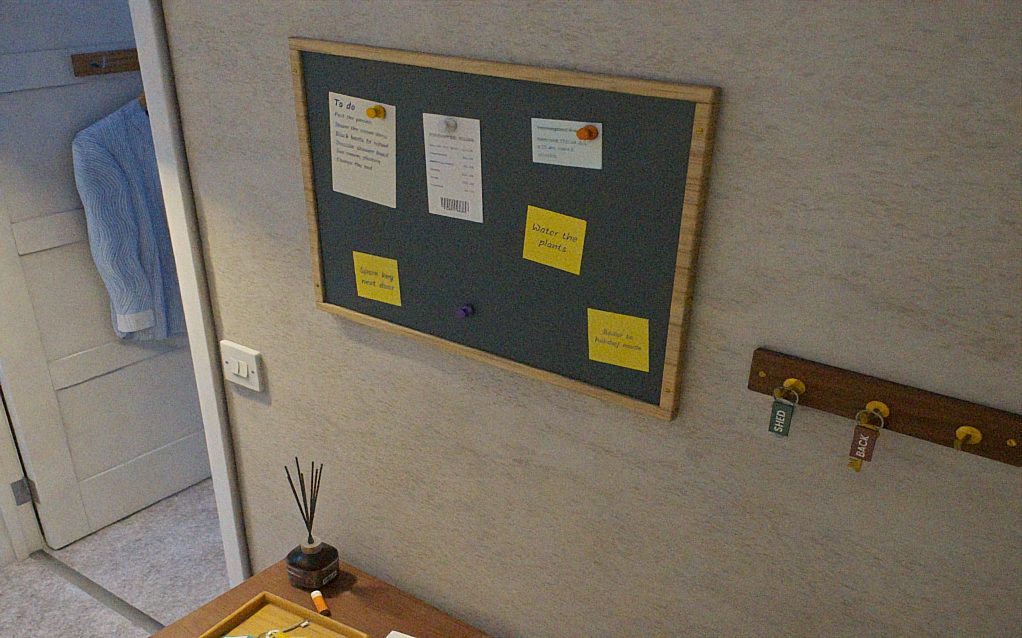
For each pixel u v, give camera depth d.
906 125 0.838
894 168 0.859
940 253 0.866
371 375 1.409
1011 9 0.758
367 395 1.434
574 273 1.097
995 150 0.806
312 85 1.215
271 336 1.513
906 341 0.918
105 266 2.524
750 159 0.932
